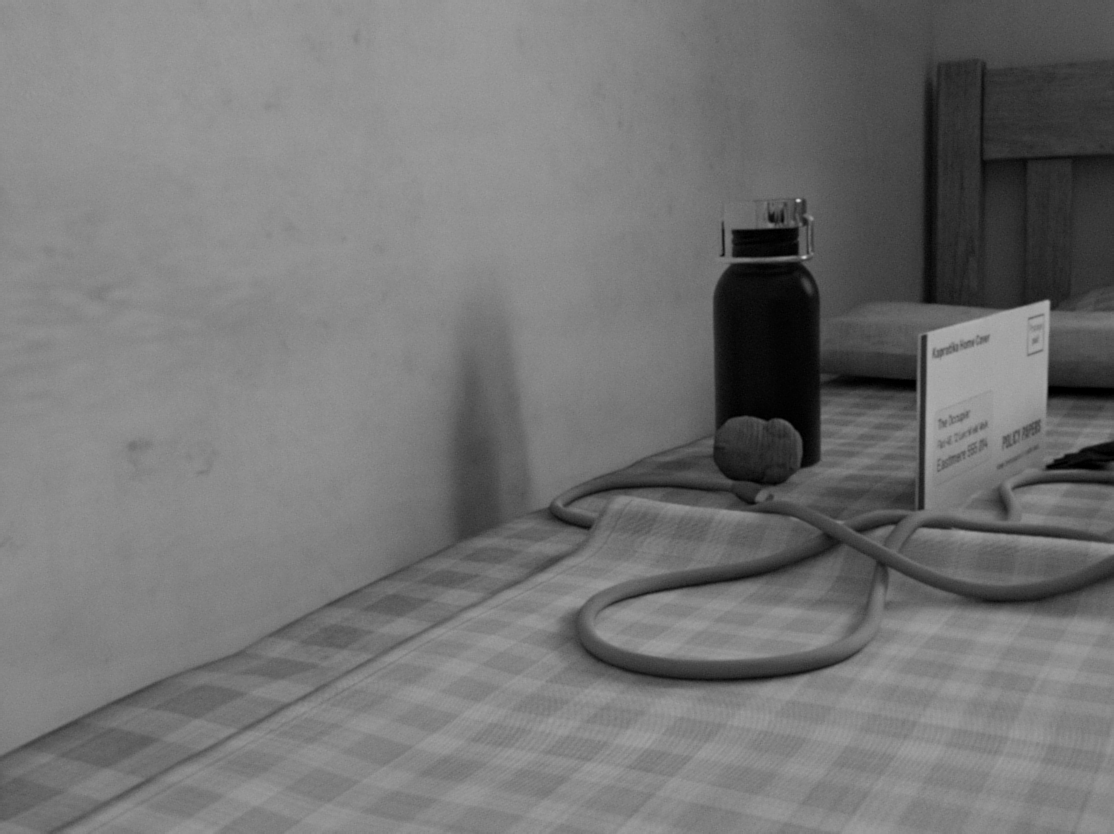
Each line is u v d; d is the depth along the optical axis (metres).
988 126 1.848
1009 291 1.922
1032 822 0.384
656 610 0.591
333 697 0.494
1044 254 1.844
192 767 0.437
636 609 0.593
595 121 1.015
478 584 0.674
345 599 0.660
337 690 0.501
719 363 0.923
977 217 1.867
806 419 0.912
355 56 0.754
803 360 0.904
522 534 0.766
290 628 0.621
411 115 0.804
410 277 0.810
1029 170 1.836
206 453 0.664
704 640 0.550
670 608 0.593
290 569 0.724
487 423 0.896
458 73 0.846
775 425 0.855
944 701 0.476
